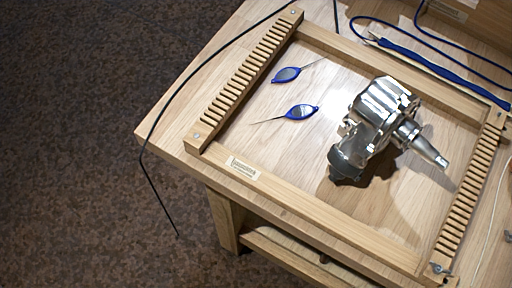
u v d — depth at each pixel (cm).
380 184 65.3
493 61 75.8
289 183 63.3
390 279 59.0
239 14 80.0
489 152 63.2
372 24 79.1
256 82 73.3
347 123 61.5
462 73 74.4
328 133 69.1
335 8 80.0
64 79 163.7
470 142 68.4
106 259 133.5
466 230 61.9
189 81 73.4
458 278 57.0
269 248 114.4
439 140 68.5
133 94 160.3
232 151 65.5
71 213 140.0
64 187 144.1
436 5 77.6
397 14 80.3
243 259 134.0
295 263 112.6
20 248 134.3
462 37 78.2
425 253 60.5
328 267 110.3
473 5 73.7
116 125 154.6
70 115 156.5
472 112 68.6
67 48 170.4
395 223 62.6
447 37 78.1
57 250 134.4
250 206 66.0
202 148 64.7
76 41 172.0
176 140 68.6
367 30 78.4
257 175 63.8
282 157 67.3
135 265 132.8
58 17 178.2
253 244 115.6
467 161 66.9
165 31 173.4
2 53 170.2
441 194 64.5
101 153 149.7
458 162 66.8
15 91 161.6
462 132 69.2
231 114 70.6
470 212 59.1
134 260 133.5
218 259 133.9
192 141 64.0
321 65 74.8
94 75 164.3
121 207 141.2
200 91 72.5
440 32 78.6
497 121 65.6
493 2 69.8
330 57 75.6
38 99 159.8
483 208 63.3
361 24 79.0
